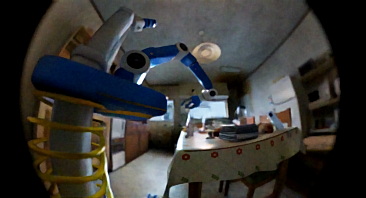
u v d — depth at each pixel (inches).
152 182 32.34
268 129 12.77
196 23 46.34
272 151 8.25
